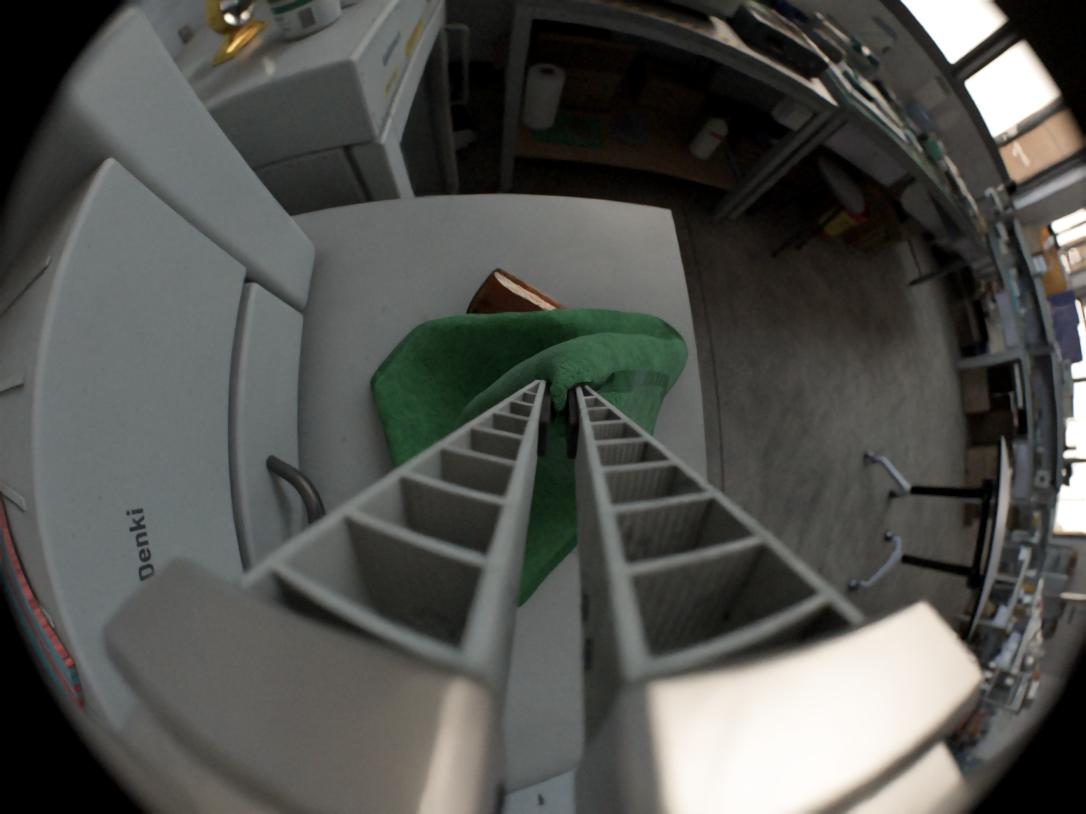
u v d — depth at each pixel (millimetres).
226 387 117
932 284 1724
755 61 452
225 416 116
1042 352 794
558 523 219
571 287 244
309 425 200
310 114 181
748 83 1036
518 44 473
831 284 1312
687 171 985
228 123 144
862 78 523
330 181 276
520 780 184
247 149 185
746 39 441
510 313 192
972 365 1474
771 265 1231
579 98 891
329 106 181
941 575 1409
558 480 215
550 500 219
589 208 256
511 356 202
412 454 198
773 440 1123
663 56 978
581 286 246
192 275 86
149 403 66
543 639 210
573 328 197
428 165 742
